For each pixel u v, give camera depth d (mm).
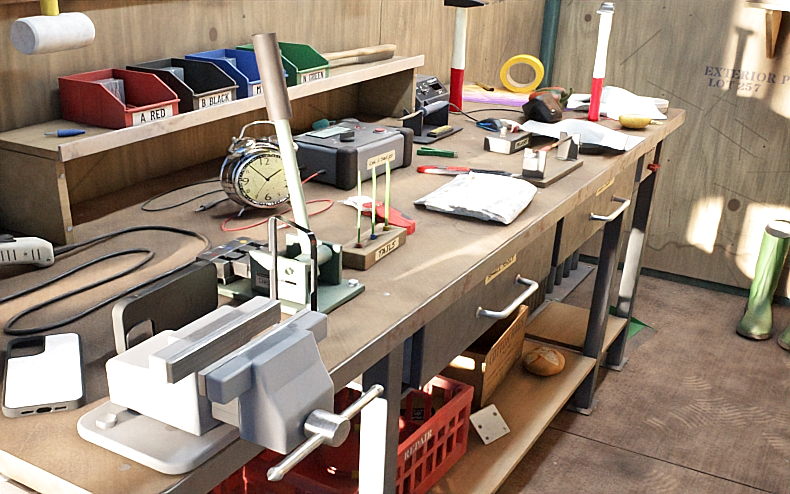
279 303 782
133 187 1440
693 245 3027
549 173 1550
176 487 703
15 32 1104
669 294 3019
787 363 2562
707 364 2545
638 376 2467
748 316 2756
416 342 1135
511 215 1316
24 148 1143
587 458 2082
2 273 1089
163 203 1367
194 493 728
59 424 775
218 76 1400
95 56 1313
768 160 2787
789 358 2593
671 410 2298
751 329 2691
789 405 2335
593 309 2156
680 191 2975
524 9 2755
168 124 1267
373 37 2004
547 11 2908
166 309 921
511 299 1405
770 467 2061
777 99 2700
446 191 1389
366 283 1096
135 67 1342
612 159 1703
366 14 1951
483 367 1913
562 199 1449
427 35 2232
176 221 1290
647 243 3110
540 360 2104
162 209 1336
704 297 3004
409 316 1020
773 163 2783
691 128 2871
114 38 1336
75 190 1352
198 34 1497
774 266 2736
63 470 712
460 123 1954
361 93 2007
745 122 2777
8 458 734
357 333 966
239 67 1541
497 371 2021
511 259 1349
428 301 1058
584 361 2191
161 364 676
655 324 2790
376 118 1976
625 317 2438
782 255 2725
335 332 966
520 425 1906
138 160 1455
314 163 1472
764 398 2367
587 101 2242
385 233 1201
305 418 712
